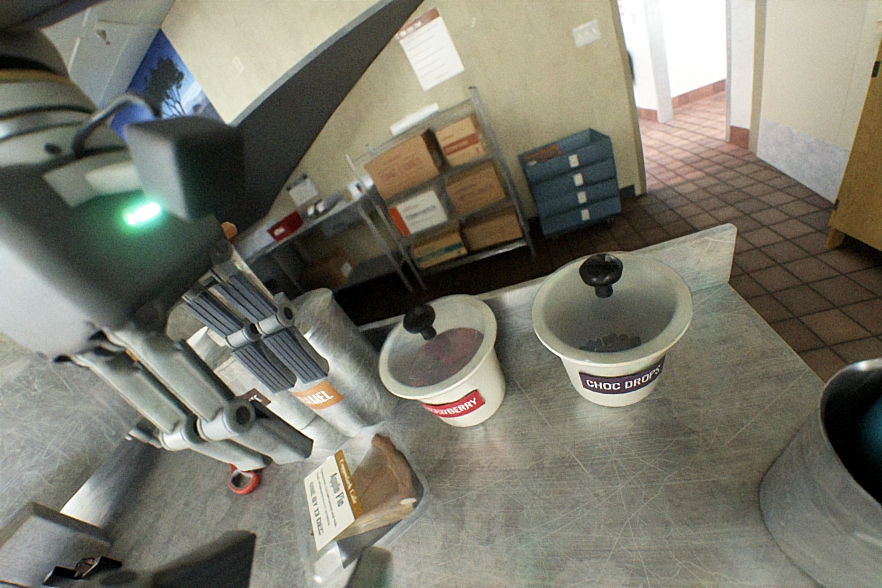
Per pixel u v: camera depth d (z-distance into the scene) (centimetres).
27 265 5.7
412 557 20.2
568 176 166.4
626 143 180.8
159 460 50.5
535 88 172.8
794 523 9.8
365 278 249.7
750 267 109.4
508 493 21.3
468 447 26.5
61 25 123.9
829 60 90.7
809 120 110.3
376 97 193.8
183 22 172.4
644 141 270.7
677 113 290.9
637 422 20.6
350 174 235.5
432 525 21.8
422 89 186.0
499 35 157.3
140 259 8.5
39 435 41.9
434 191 195.6
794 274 95.6
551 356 30.3
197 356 9.9
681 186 181.5
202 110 215.4
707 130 225.8
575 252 185.1
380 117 202.7
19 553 26.2
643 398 21.8
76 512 56.4
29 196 5.8
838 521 7.5
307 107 180.0
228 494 34.5
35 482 39.4
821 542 8.5
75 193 6.8
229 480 35.2
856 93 83.0
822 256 93.5
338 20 164.3
